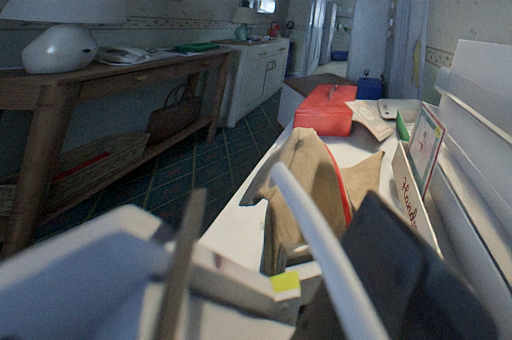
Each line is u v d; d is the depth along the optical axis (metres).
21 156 0.747
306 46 3.218
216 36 1.682
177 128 1.178
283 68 2.492
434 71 0.863
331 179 0.246
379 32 2.507
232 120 1.604
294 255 0.122
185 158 1.216
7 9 0.609
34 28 0.744
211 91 1.596
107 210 0.866
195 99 1.312
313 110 0.524
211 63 1.321
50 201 0.681
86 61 0.741
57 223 0.797
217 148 1.334
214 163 1.199
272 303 0.057
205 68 1.276
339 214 0.242
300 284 0.109
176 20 1.306
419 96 0.991
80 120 0.898
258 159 1.269
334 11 4.698
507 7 0.465
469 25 0.622
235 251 0.247
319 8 3.716
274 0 2.680
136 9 1.070
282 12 2.986
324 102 0.585
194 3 1.429
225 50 1.433
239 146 1.377
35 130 0.626
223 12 1.734
